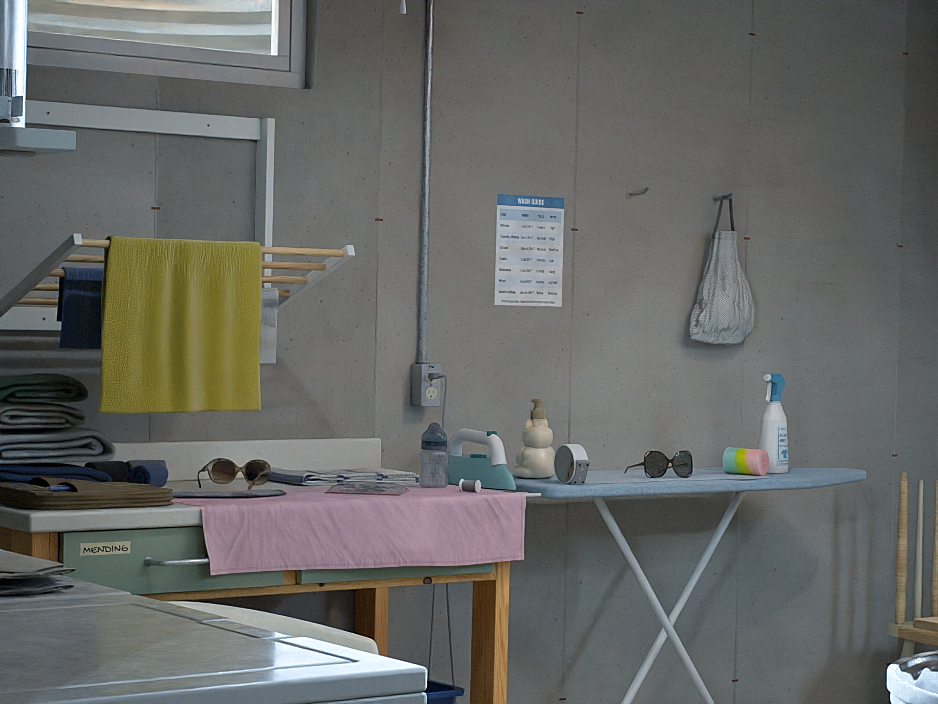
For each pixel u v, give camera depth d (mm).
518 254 5689
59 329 4921
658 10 5944
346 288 5386
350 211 5386
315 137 5321
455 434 5390
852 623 6446
